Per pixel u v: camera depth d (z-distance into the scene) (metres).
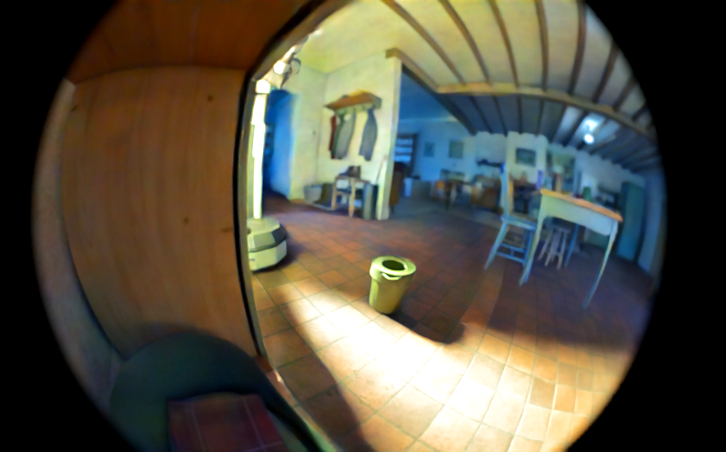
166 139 0.269
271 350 0.584
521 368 0.427
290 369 0.519
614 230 0.425
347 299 0.971
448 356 0.596
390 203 3.006
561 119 1.997
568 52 0.572
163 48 0.143
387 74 2.334
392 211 3.191
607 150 1.547
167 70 0.209
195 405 0.223
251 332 0.566
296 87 3.033
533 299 0.890
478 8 0.867
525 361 0.453
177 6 0.068
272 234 1.119
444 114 5.660
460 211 4.411
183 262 0.350
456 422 0.302
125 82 0.141
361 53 2.456
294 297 0.931
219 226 0.402
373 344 0.681
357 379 0.512
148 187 0.264
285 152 3.716
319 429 0.315
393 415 0.370
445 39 1.652
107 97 0.116
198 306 0.387
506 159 4.465
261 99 1.067
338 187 3.151
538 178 1.512
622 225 1.366
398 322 0.817
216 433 0.174
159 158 0.269
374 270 0.865
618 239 1.512
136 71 0.150
